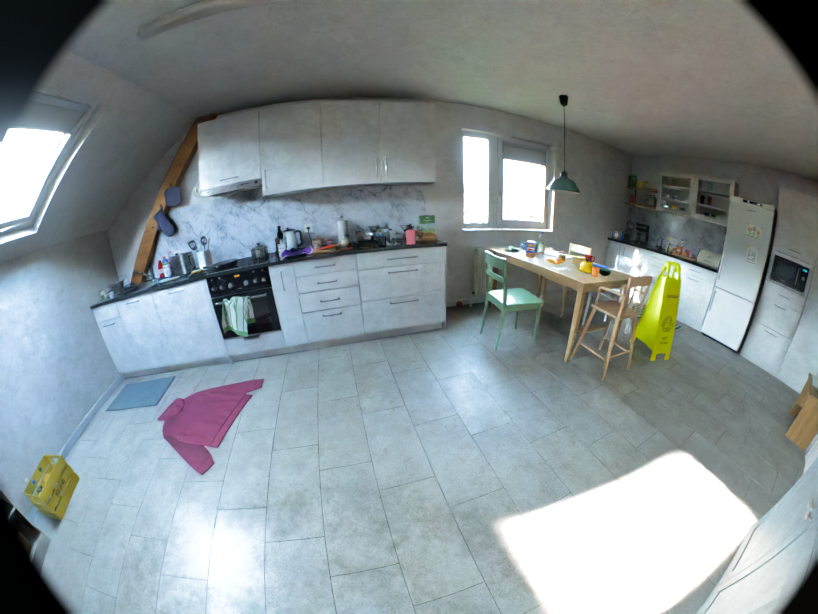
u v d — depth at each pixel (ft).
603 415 5.170
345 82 5.659
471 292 10.918
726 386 5.140
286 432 5.043
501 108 8.023
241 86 4.400
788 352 4.177
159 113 3.630
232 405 5.605
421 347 8.248
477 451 4.691
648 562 2.172
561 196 10.674
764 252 4.727
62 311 3.385
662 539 2.402
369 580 2.583
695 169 7.731
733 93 2.110
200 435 4.567
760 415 3.726
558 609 1.997
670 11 1.184
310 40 3.326
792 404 3.425
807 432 2.055
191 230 6.782
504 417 5.464
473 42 3.851
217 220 7.021
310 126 6.030
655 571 1.999
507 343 8.332
